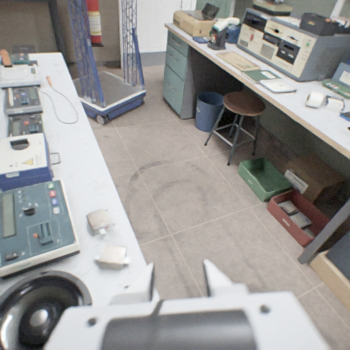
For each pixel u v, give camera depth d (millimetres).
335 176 1801
